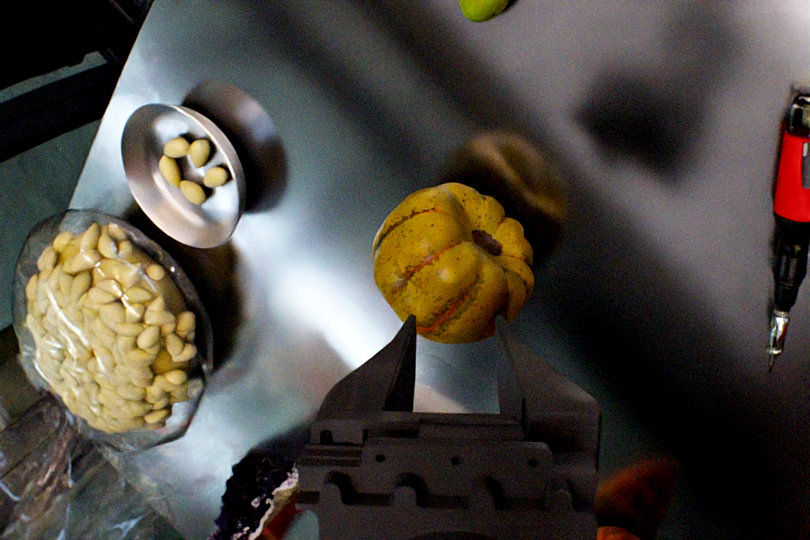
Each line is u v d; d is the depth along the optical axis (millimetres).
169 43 433
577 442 175
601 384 408
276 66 402
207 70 430
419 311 326
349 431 174
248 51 406
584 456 163
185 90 448
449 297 316
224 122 446
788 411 353
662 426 402
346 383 194
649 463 422
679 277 347
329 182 429
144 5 1473
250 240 495
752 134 293
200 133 453
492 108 349
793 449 363
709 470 401
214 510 772
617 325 381
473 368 453
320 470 165
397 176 401
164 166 470
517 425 170
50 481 915
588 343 397
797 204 274
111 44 838
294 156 432
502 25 324
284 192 453
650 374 387
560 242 371
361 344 496
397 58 361
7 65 668
